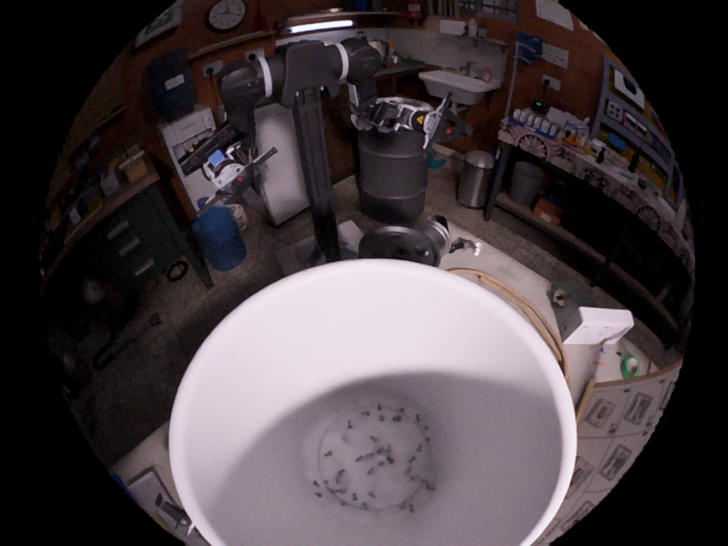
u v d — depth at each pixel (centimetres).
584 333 43.2
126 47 68.6
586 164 113.9
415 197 182.0
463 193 200.0
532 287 56.1
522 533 10.4
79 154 93.1
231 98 50.3
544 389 17.7
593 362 43.1
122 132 115.2
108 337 136.4
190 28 104.0
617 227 159.8
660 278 126.2
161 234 120.7
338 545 19.7
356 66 59.1
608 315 40.8
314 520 24.8
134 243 107.3
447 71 194.5
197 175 146.0
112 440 91.0
